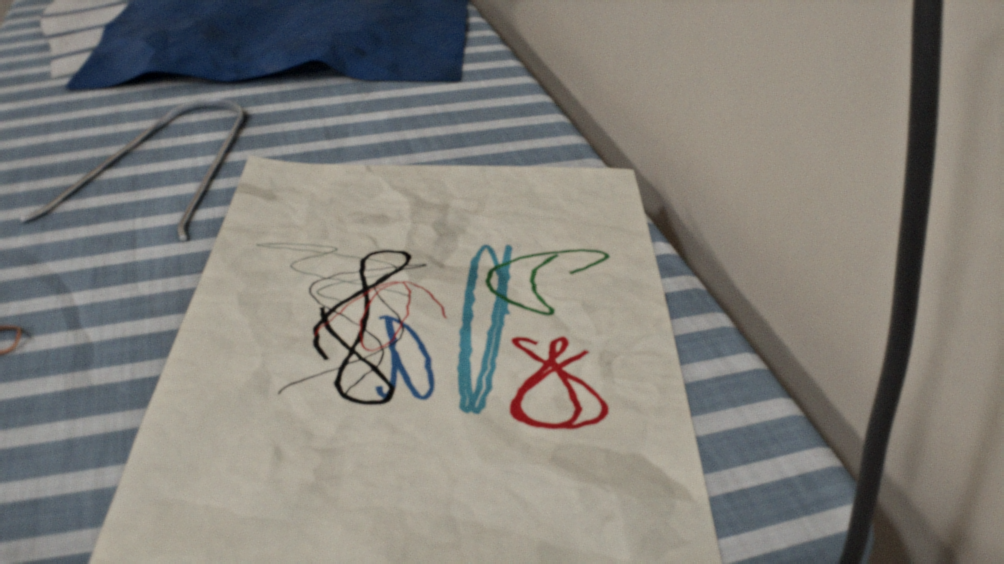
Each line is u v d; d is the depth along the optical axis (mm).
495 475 340
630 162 597
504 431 358
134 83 612
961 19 297
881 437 259
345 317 411
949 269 328
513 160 530
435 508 327
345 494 331
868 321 382
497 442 354
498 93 602
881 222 363
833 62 373
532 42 740
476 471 341
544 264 448
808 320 428
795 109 407
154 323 407
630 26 558
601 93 622
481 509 327
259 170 509
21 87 610
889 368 250
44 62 645
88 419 357
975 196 308
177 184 504
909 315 241
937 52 203
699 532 319
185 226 470
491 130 560
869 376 387
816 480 340
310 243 457
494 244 461
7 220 473
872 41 346
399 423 360
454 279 437
